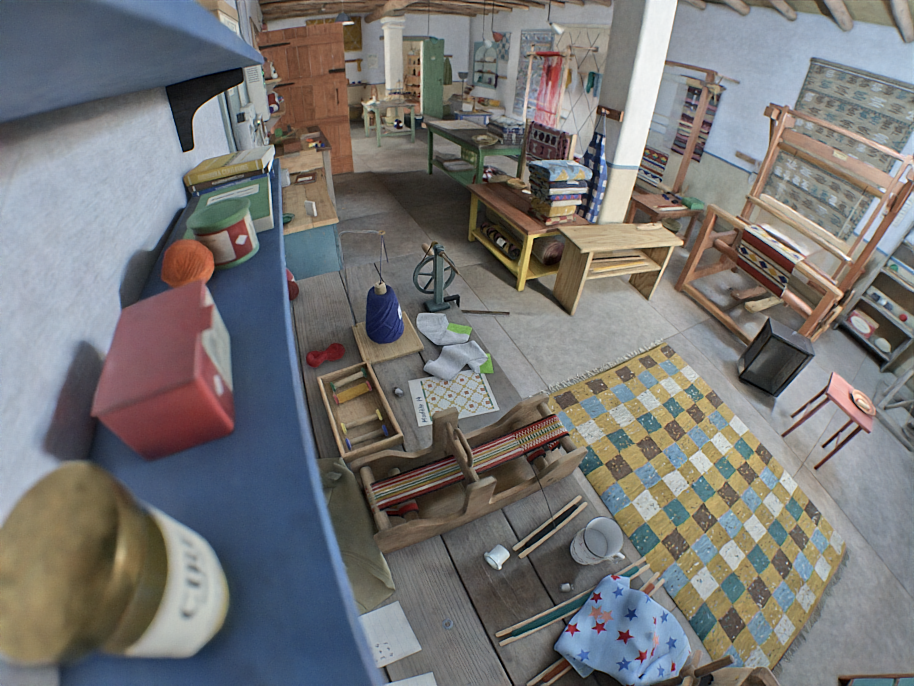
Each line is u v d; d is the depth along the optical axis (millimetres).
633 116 1859
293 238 1761
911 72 1175
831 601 908
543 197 2182
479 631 524
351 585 576
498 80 7028
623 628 482
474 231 2999
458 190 4017
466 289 2565
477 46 7183
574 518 685
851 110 1747
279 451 237
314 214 1784
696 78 3165
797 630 862
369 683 135
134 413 184
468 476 617
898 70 1256
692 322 2398
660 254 2320
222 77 537
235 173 625
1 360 140
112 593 74
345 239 3094
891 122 1473
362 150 5487
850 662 694
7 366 145
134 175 384
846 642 758
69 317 227
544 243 2527
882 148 1085
